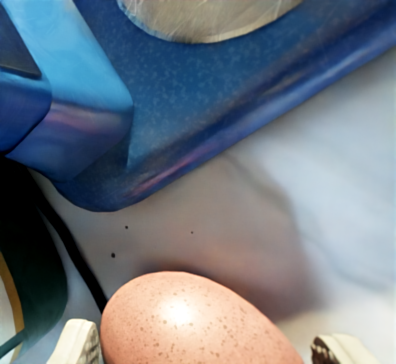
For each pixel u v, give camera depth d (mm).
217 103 118
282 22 104
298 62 103
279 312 134
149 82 132
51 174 155
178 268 157
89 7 144
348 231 118
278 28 105
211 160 142
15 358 165
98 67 135
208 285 121
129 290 128
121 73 139
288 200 127
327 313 124
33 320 167
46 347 217
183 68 123
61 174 156
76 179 159
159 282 124
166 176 137
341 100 115
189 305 111
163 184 140
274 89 108
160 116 131
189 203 150
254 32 109
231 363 100
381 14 91
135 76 135
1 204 183
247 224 137
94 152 146
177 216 154
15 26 117
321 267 124
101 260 183
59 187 168
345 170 116
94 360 130
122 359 114
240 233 139
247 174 135
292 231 128
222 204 142
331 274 122
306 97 108
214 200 143
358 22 94
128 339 114
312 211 123
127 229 171
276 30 105
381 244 113
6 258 165
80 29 142
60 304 188
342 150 116
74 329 126
